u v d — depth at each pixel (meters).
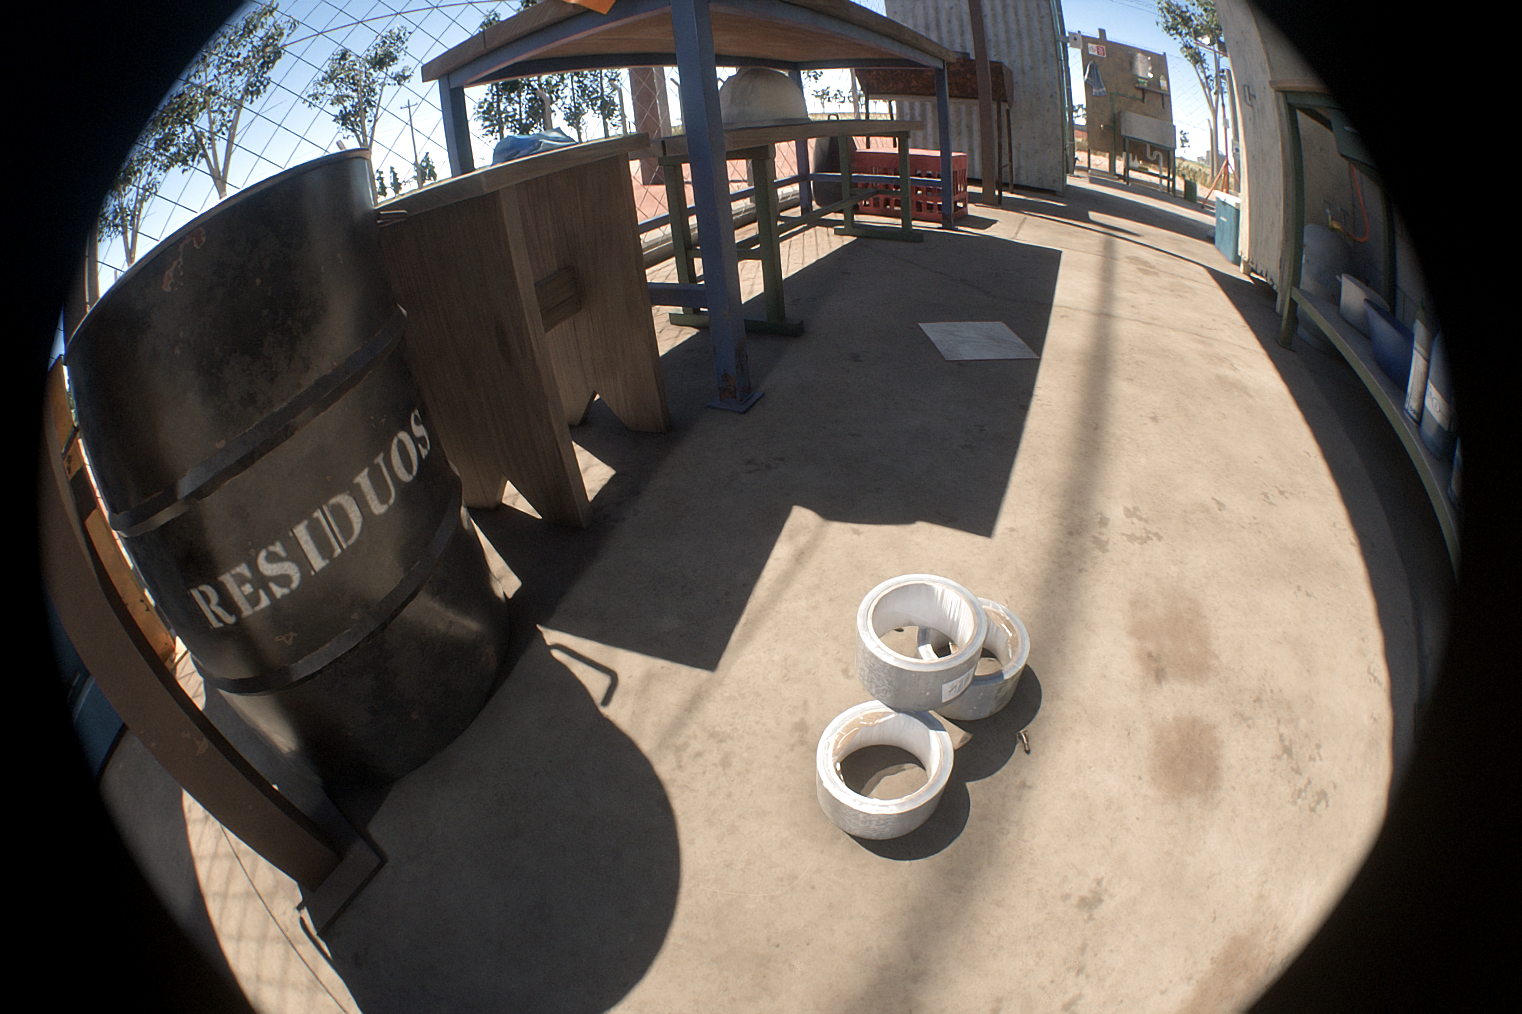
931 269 1.594
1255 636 0.486
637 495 0.818
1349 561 0.521
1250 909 0.244
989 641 0.547
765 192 1.056
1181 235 2.401
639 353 0.872
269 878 0.340
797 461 0.848
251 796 0.294
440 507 0.494
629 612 0.644
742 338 0.941
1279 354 1.112
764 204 1.073
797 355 1.144
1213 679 0.461
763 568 0.682
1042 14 2.309
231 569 0.302
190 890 0.267
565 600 0.666
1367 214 0.772
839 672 0.556
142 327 0.191
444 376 0.693
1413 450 0.419
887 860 0.397
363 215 0.360
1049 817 0.399
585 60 1.119
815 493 0.785
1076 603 0.582
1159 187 4.543
